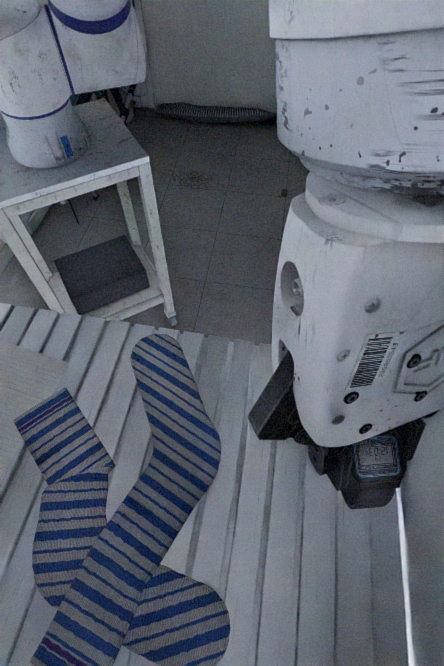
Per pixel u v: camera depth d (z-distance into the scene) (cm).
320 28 7.9
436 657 39.4
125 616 45.0
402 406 15.6
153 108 252.0
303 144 9.9
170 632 44.6
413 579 46.3
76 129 91.3
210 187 209.0
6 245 184.2
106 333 67.1
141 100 249.5
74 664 43.0
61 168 91.9
